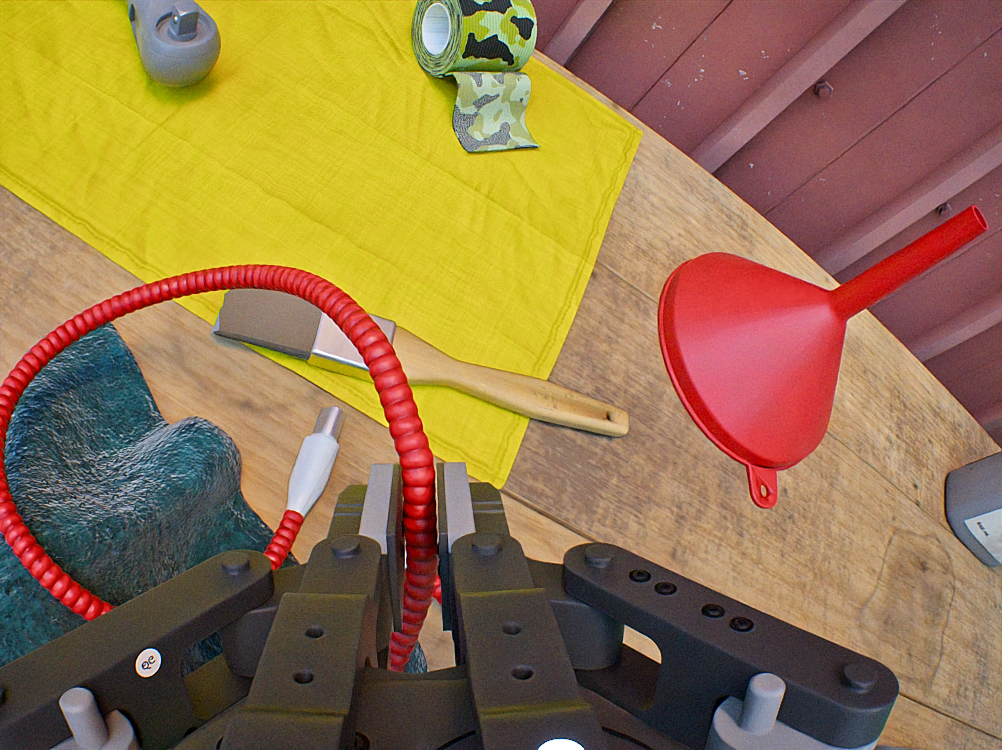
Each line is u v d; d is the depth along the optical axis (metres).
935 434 0.473
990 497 0.401
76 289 0.230
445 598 0.122
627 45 0.441
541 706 0.067
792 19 0.375
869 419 0.429
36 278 0.223
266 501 0.236
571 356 0.326
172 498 0.192
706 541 0.320
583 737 0.059
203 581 0.096
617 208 0.386
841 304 0.316
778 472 0.363
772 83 0.413
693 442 0.341
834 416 0.409
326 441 0.240
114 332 0.228
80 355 0.216
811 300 0.327
